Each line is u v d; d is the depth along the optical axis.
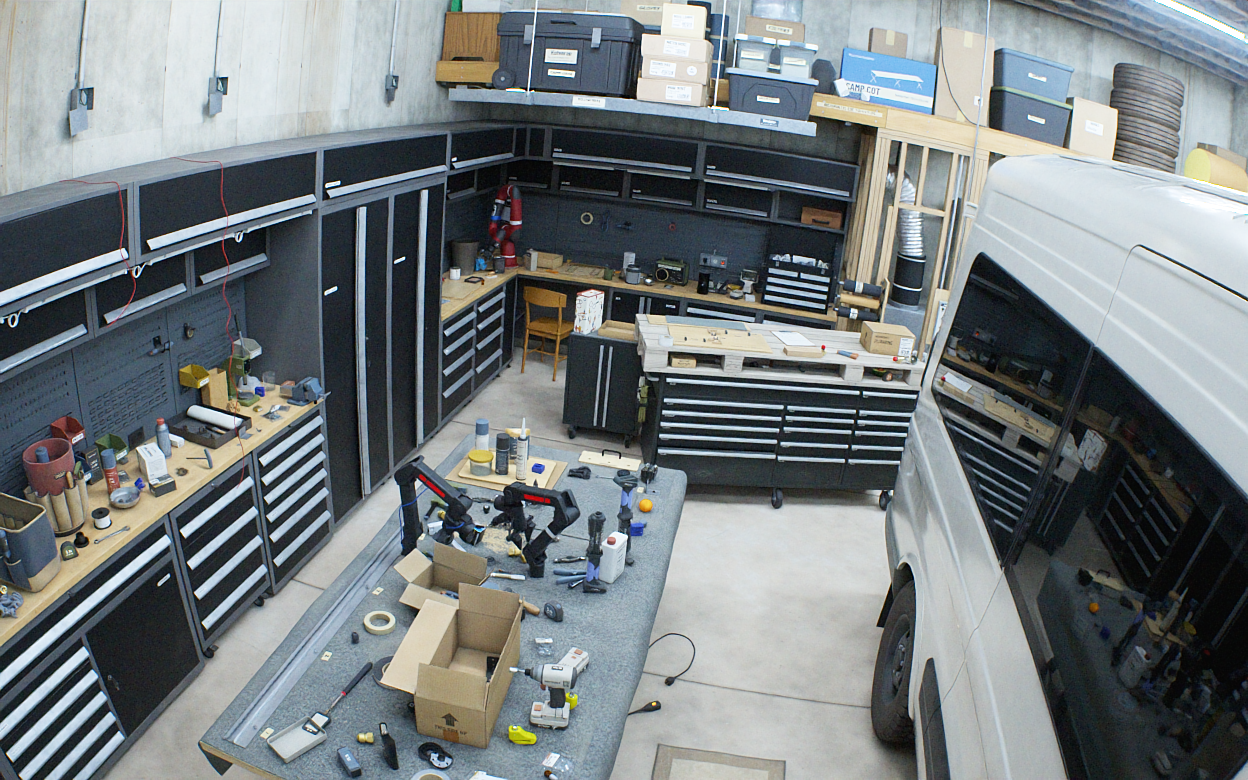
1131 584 3.096
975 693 2.005
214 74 3.321
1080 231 2.064
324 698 2.204
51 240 1.989
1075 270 2.052
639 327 5.126
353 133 4.535
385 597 2.750
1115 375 1.639
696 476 5.125
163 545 2.797
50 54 2.210
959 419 3.002
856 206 6.354
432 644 2.288
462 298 5.961
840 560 4.723
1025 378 3.709
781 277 6.575
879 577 4.557
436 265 5.288
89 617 2.354
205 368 3.707
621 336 5.703
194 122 3.290
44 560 2.150
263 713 2.078
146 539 2.711
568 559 3.102
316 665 2.341
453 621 2.447
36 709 2.004
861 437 5.131
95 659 2.378
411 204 4.719
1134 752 1.337
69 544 2.324
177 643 2.941
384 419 4.890
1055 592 1.778
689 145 6.326
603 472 3.872
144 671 2.696
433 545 3.116
